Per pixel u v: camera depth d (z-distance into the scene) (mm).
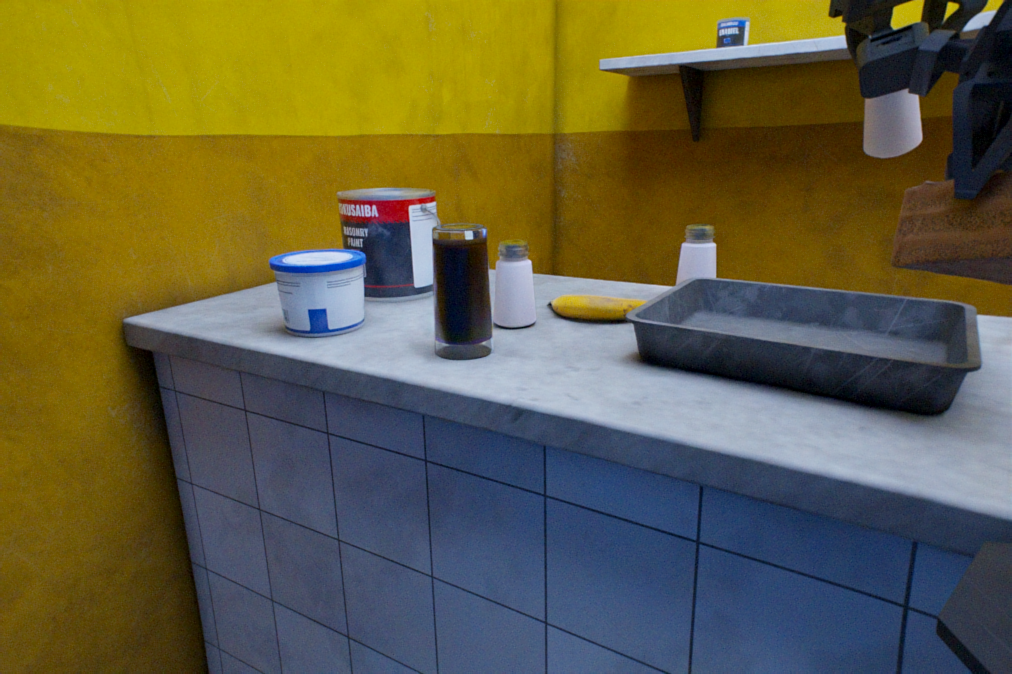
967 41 519
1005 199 440
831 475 451
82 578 891
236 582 962
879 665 501
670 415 541
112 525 912
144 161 883
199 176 955
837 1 654
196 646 1061
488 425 597
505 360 681
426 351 716
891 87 553
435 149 1443
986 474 447
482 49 1560
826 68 1567
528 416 571
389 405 659
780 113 1640
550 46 1864
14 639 844
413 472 709
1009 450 480
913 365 516
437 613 750
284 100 1070
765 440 496
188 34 917
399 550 755
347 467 765
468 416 607
